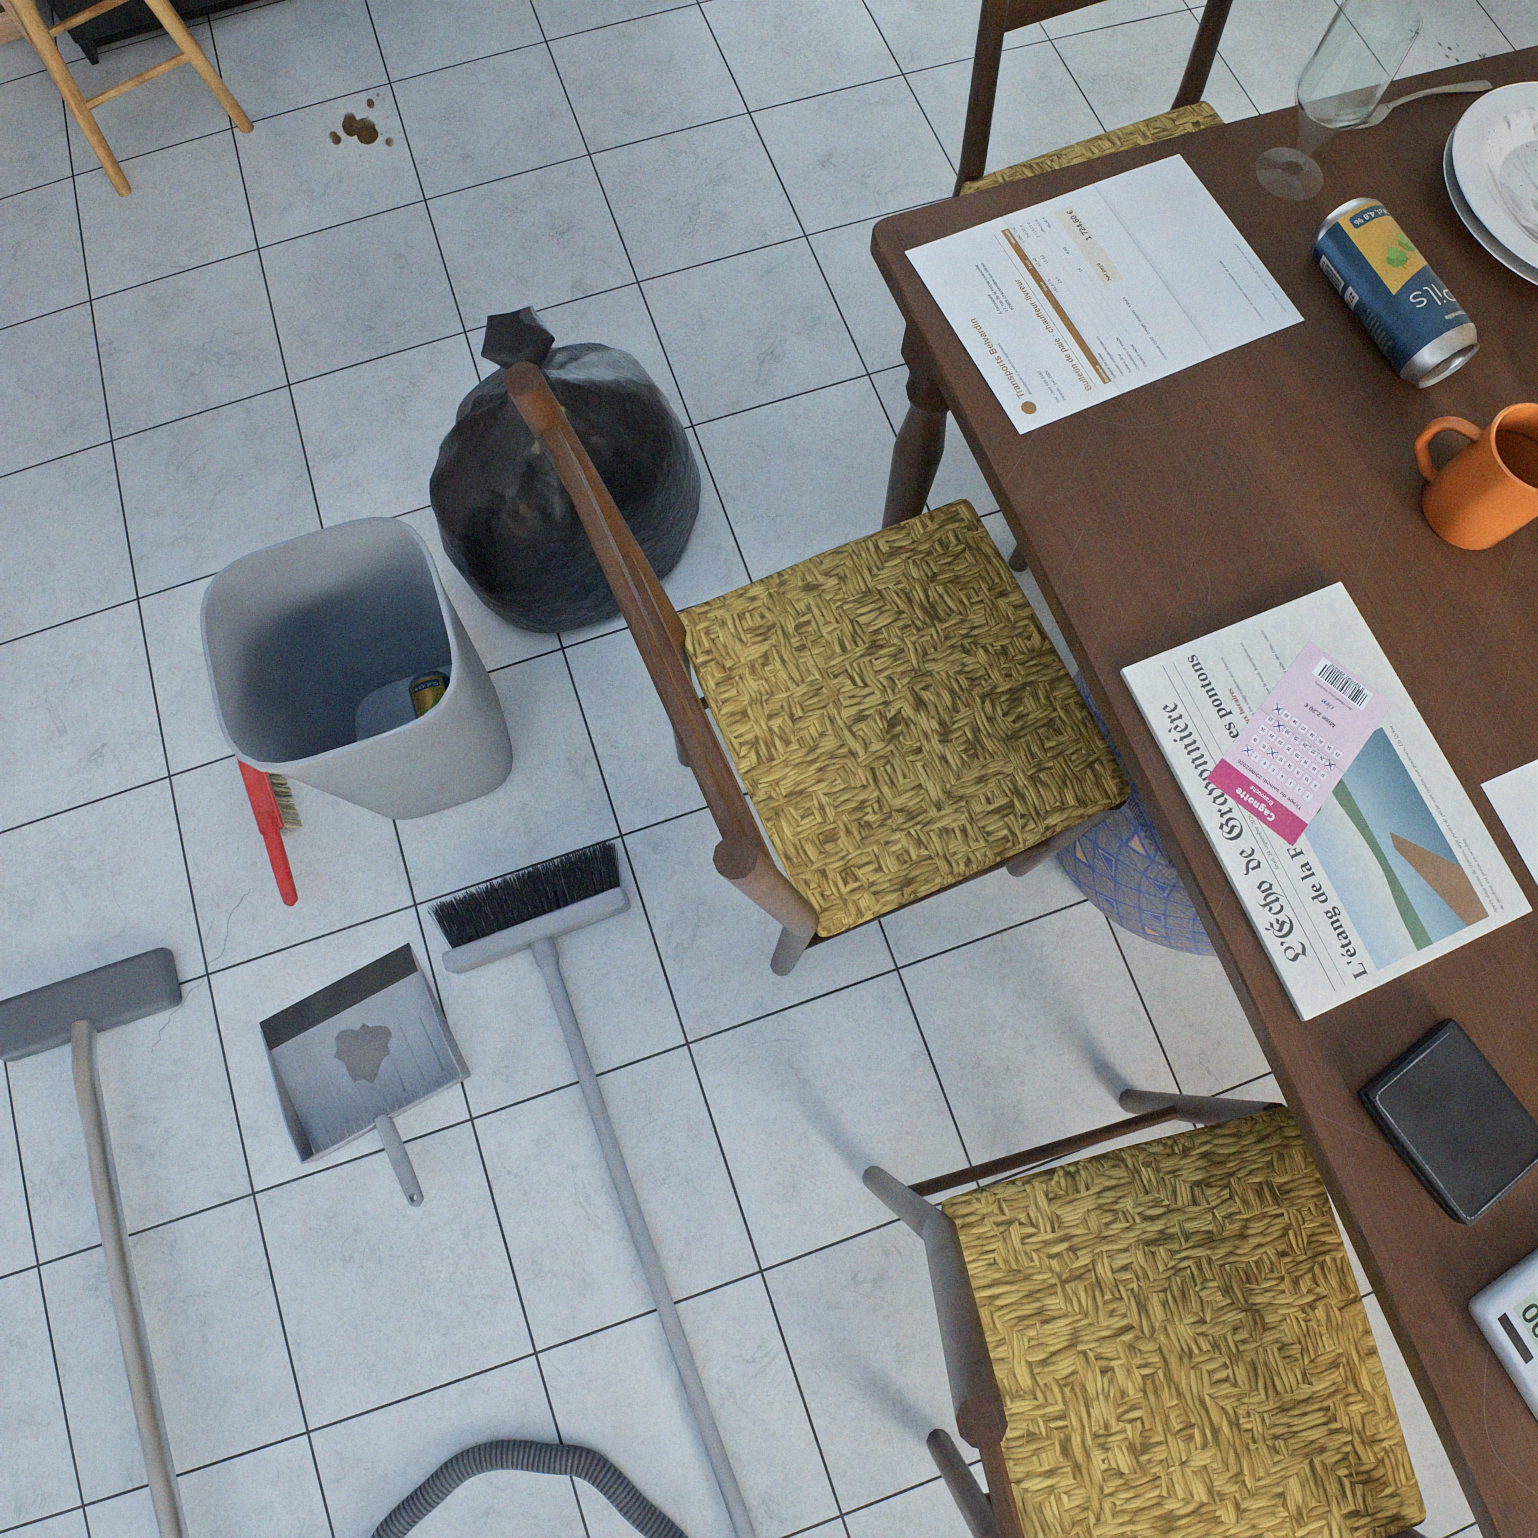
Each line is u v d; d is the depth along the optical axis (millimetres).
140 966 1418
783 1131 1402
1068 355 865
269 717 1267
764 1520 1269
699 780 618
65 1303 1331
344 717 1521
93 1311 1329
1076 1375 911
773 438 1700
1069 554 814
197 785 1532
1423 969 725
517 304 1773
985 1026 1441
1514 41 1981
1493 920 728
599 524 664
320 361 1740
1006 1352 918
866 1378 1316
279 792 1529
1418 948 722
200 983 1451
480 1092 1413
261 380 1730
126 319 1766
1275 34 1971
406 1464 1284
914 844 1047
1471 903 731
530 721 1562
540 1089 1415
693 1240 1362
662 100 1905
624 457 1336
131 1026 1433
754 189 1845
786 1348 1326
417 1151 1391
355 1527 1262
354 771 1217
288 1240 1358
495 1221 1367
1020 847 1054
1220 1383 908
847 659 1100
